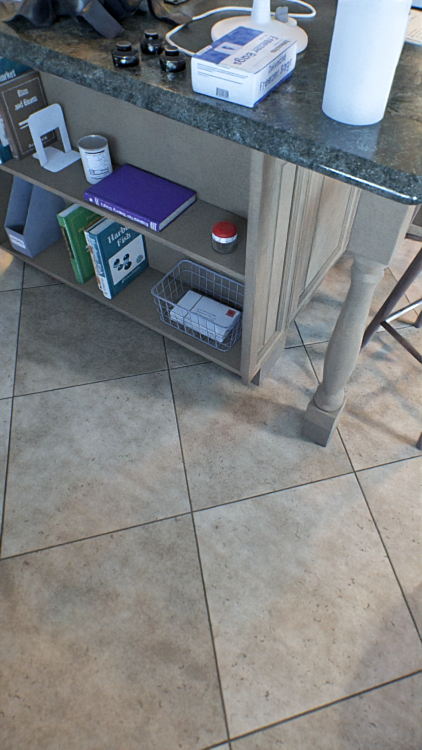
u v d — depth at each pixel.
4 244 1.714
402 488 1.345
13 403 1.433
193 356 1.594
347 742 0.981
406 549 1.238
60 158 1.435
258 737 0.976
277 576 1.175
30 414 1.412
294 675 1.048
